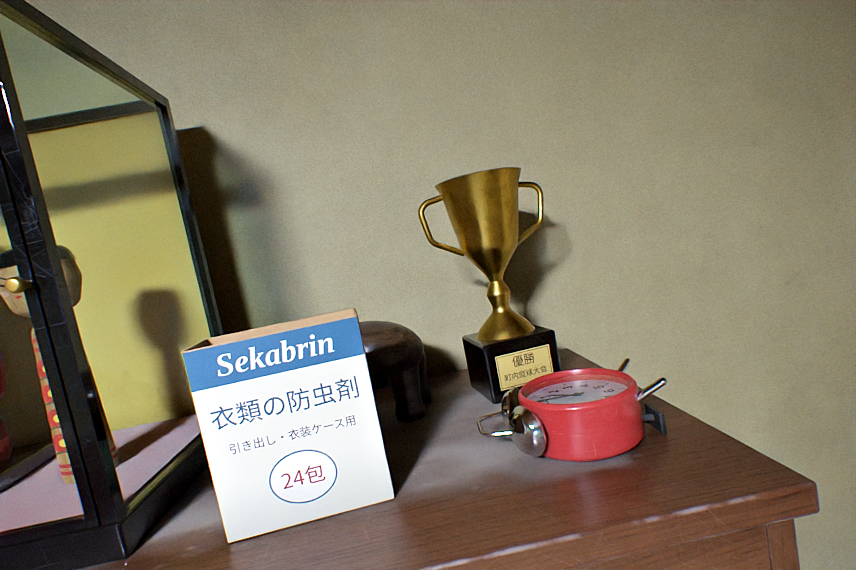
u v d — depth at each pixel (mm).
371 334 588
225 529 383
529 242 773
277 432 384
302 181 745
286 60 728
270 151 738
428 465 453
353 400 393
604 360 797
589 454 392
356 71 736
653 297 793
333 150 743
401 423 579
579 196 772
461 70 745
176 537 410
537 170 765
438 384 711
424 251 765
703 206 786
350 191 750
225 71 725
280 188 743
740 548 334
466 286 773
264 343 379
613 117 765
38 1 701
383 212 756
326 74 734
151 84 720
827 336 817
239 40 722
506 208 573
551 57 751
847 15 774
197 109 727
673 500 329
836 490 842
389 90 741
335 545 353
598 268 784
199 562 366
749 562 335
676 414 460
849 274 810
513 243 590
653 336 799
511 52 747
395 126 746
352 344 390
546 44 749
